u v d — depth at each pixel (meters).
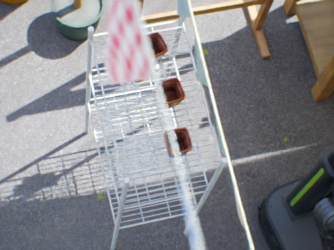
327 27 4.279
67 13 4.135
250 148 4.192
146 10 4.405
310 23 4.277
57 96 4.180
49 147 4.081
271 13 4.480
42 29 4.301
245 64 4.355
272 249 3.910
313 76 4.373
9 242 3.896
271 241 3.888
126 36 0.892
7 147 4.058
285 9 4.478
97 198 4.016
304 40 4.443
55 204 3.984
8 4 4.331
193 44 4.364
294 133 4.247
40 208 3.969
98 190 4.031
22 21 4.305
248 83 4.319
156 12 4.407
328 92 4.230
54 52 4.263
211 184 3.211
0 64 4.208
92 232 3.955
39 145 4.079
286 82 4.344
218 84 4.298
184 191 0.785
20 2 4.316
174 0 4.444
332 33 4.270
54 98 4.174
